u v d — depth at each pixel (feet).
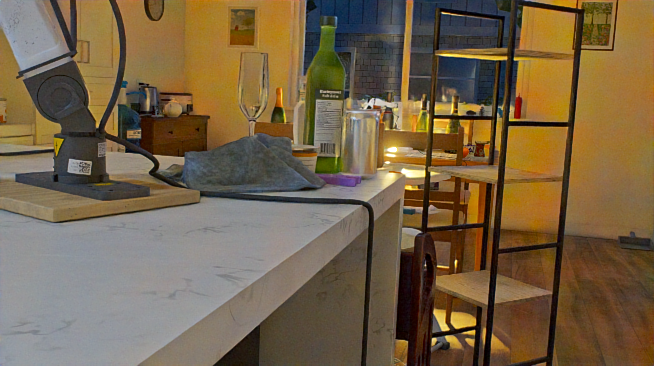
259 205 3.024
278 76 20.018
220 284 1.808
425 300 5.162
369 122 4.009
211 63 20.488
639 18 17.471
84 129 2.775
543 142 18.398
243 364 4.416
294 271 2.203
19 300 1.607
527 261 15.315
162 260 2.023
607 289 13.335
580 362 9.565
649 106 17.650
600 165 18.108
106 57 14.155
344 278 4.487
